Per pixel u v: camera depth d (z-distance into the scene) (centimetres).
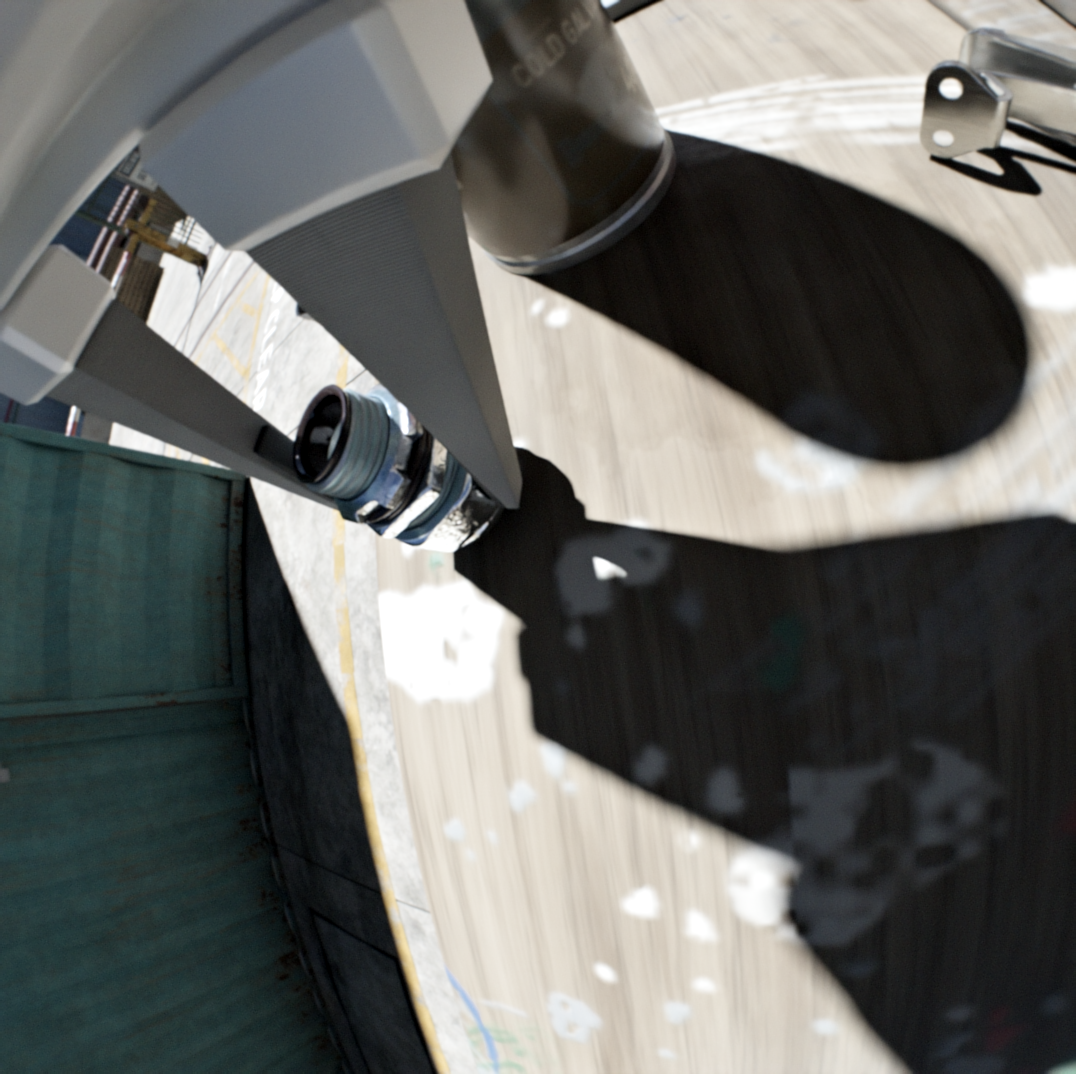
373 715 129.2
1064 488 5.1
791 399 7.6
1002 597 5.7
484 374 5.2
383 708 126.7
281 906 164.5
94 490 122.3
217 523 175.9
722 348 8.2
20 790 84.4
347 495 7.4
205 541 168.9
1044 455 5.3
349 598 137.1
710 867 7.9
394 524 8.1
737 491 8.1
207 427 5.7
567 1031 9.2
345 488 7.1
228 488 182.5
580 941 9.2
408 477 7.4
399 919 124.2
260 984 140.5
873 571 6.8
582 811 9.4
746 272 8.0
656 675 8.7
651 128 7.5
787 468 7.6
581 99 5.9
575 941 9.3
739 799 7.8
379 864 128.6
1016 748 5.4
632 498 9.1
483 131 6.0
